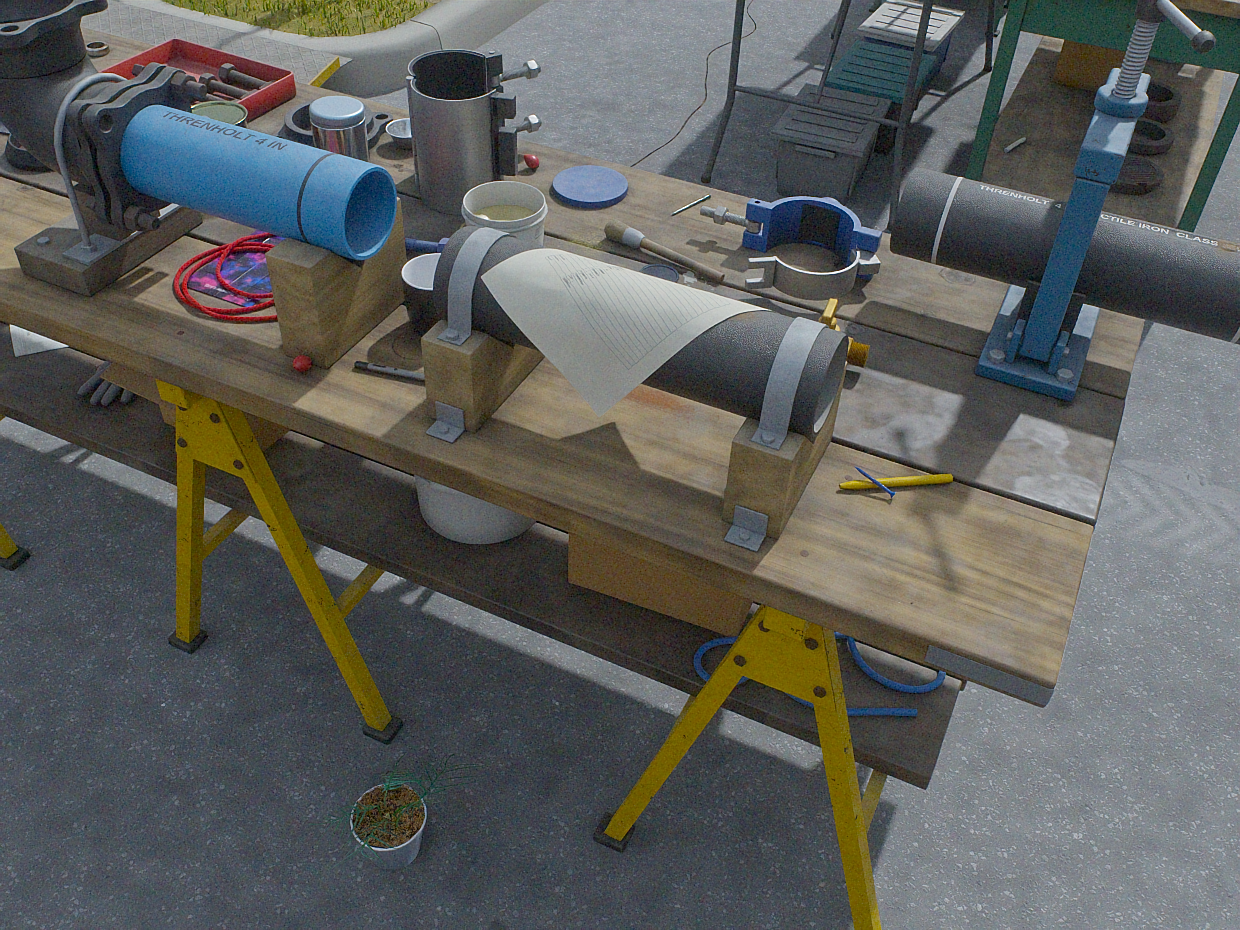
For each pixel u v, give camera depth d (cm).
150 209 158.3
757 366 123.5
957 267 158.0
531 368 152.4
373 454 144.5
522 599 188.1
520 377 150.0
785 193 352.7
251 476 170.0
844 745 147.9
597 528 133.8
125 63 212.2
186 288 163.9
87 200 155.4
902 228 156.7
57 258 161.6
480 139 175.4
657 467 139.5
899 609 123.6
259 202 144.0
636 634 183.4
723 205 187.4
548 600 188.1
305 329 148.6
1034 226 150.3
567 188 187.7
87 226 165.6
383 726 201.9
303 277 142.7
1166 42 274.0
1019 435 146.0
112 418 218.9
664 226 181.9
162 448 212.9
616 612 186.7
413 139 182.2
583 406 147.8
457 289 135.0
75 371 229.3
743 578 127.9
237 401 150.7
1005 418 148.5
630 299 128.7
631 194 189.2
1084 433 146.7
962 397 151.5
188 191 148.5
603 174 191.6
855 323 164.6
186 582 200.8
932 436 145.4
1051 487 138.9
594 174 191.6
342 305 150.2
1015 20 285.1
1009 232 151.3
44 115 152.4
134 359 155.5
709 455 141.4
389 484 207.6
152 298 162.9
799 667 140.9
